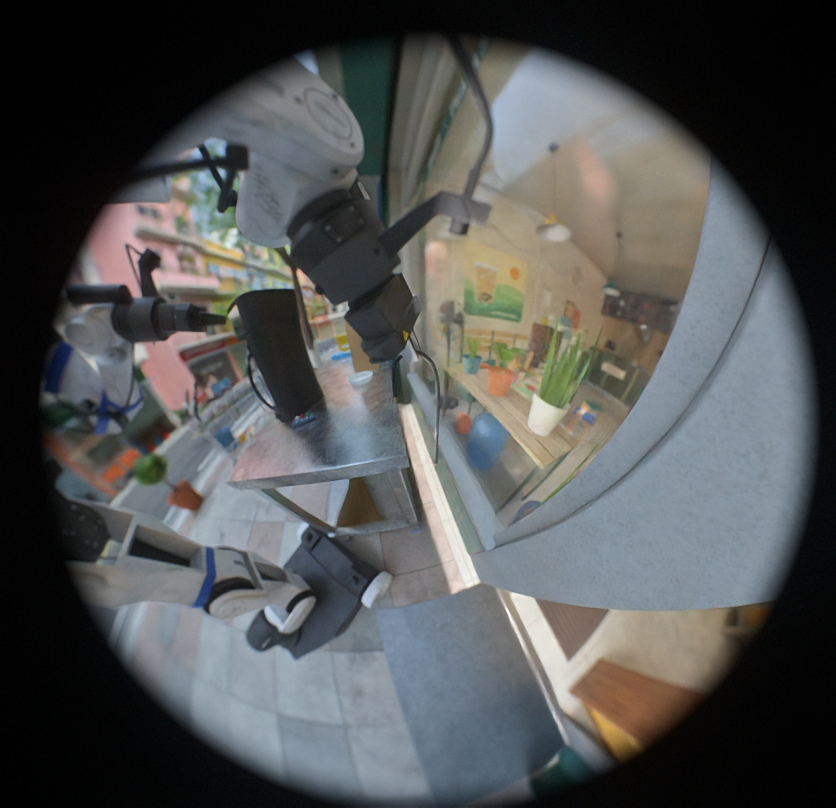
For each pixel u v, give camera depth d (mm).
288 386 322
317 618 236
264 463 233
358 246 60
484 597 442
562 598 107
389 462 278
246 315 153
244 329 172
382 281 103
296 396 355
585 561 96
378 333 140
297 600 216
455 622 353
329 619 249
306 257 51
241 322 159
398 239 64
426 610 410
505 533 340
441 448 769
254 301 151
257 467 221
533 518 238
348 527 603
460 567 591
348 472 264
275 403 332
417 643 269
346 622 274
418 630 324
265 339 218
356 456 271
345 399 453
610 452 101
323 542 522
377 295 108
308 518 423
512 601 395
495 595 440
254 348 213
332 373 703
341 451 279
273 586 159
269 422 366
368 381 556
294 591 226
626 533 58
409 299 151
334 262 63
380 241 65
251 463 226
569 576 112
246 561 160
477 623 336
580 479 143
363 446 292
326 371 752
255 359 236
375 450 284
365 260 71
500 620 328
